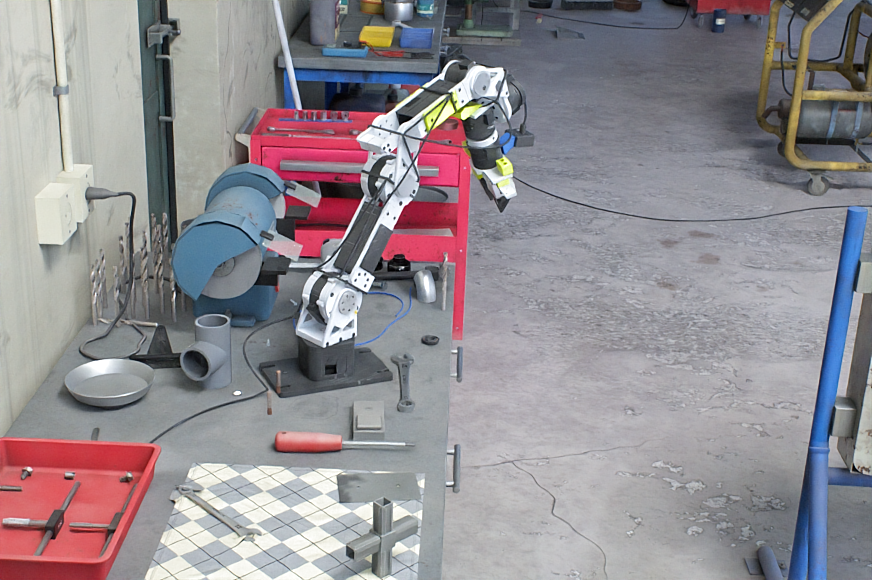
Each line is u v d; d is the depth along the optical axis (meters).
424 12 5.685
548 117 7.541
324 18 4.989
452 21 10.379
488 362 4.362
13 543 1.748
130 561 1.722
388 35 5.150
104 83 2.584
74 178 2.301
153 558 1.729
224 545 1.761
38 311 2.237
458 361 2.585
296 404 2.160
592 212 5.910
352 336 2.240
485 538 3.356
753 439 3.911
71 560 1.634
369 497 1.884
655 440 3.884
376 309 2.554
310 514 1.840
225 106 3.910
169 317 2.486
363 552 1.657
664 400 4.136
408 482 1.927
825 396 2.805
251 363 2.304
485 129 2.340
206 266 2.328
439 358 2.348
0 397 2.069
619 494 3.584
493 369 4.312
